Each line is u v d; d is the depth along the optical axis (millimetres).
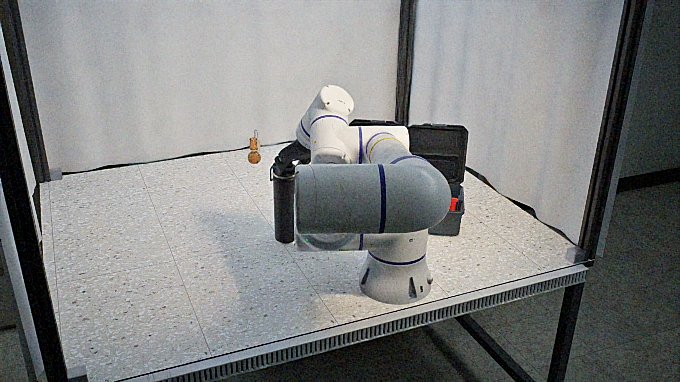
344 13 2677
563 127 2021
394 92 2912
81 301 1751
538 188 2216
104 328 1649
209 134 2659
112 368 1517
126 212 2208
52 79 2339
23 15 2223
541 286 1885
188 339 1616
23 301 1406
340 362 2740
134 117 2499
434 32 2658
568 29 1947
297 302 1760
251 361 1577
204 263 1928
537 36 2073
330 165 1122
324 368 2706
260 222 2157
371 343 2853
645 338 2901
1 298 2822
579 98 1949
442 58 2611
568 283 1928
